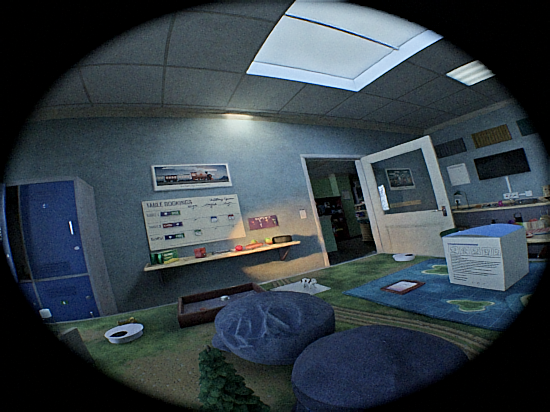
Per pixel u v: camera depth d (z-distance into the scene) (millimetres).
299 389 220
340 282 775
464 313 411
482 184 3341
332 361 242
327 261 2735
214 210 2281
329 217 5141
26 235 1296
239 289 778
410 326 413
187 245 2130
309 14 1361
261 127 2671
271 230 2519
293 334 339
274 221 2529
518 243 504
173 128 2256
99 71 1439
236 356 392
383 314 487
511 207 2630
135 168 2061
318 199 7097
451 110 3078
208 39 1356
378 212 3138
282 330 345
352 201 7752
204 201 2255
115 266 1874
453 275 583
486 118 3069
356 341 262
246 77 1885
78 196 1476
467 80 2179
